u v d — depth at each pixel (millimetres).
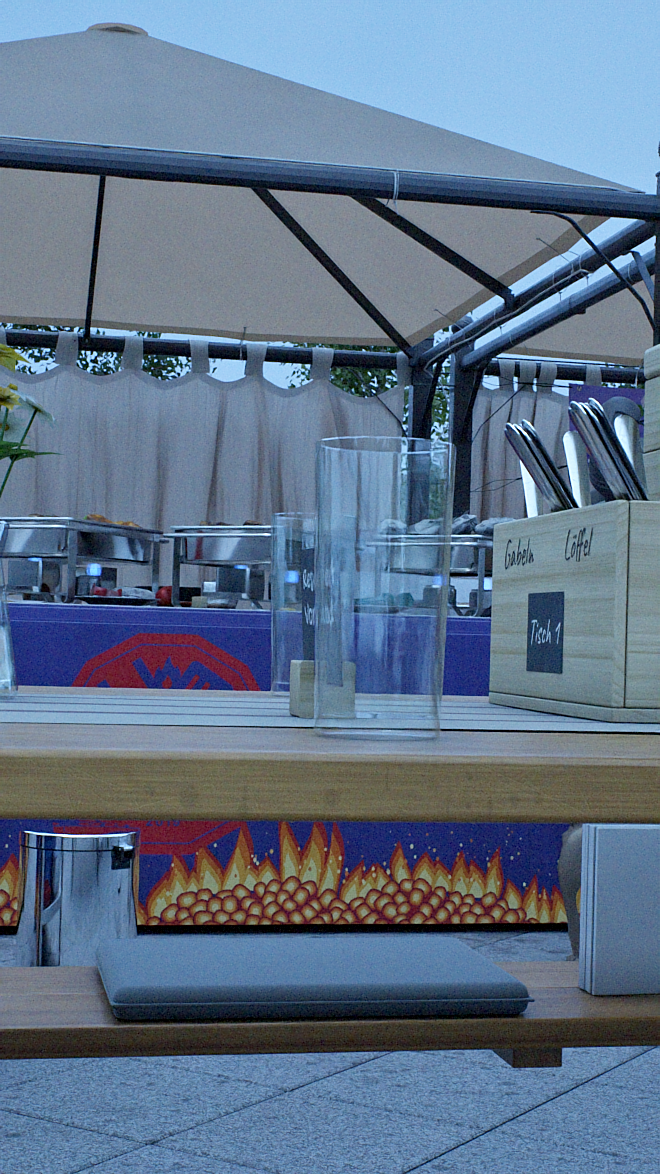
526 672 1111
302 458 7714
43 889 3479
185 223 6869
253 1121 2872
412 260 6537
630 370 7914
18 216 6768
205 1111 2924
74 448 7464
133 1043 1480
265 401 7648
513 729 873
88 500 7480
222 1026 1497
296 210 6773
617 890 1668
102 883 3484
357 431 7676
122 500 7531
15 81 5196
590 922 1674
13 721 827
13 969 1708
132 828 3606
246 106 5292
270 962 1627
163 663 4609
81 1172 2578
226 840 4626
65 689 1289
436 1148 2752
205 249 7003
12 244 6899
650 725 944
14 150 4487
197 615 4631
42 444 7513
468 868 4759
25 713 878
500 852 4782
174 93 5278
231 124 5063
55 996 1588
